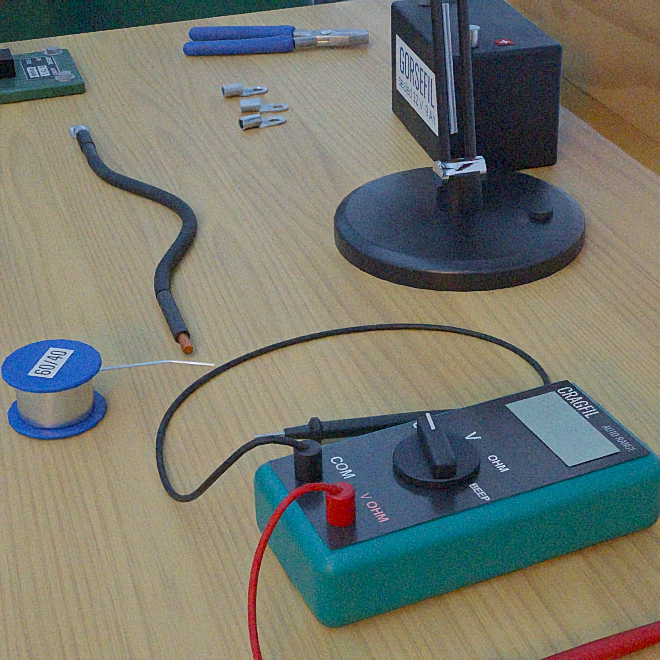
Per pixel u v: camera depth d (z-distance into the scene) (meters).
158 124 1.139
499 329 0.827
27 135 1.126
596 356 0.796
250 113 1.154
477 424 0.662
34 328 0.844
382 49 1.290
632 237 0.930
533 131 1.019
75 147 1.100
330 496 0.590
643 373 0.778
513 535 0.613
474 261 0.867
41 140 1.115
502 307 0.850
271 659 0.587
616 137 1.085
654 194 0.989
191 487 0.697
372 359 0.801
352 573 0.583
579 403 0.676
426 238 0.893
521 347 0.807
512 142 1.019
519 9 1.266
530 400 0.678
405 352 0.806
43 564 0.647
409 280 0.875
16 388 0.725
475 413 0.671
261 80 1.225
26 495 0.695
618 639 0.577
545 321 0.833
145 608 0.618
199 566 0.642
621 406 0.750
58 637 0.603
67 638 0.602
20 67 1.238
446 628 0.601
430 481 0.616
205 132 1.120
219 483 0.699
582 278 0.880
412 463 0.627
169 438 0.736
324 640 0.596
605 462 0.632
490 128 1.009
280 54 1.286
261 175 1.040
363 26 1.353
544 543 0.623
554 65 0.997
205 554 0.650
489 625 0.602
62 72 1.208
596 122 1.114
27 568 0.645
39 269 0.914
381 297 0.866
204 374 0.792
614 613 0.606
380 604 0.598
